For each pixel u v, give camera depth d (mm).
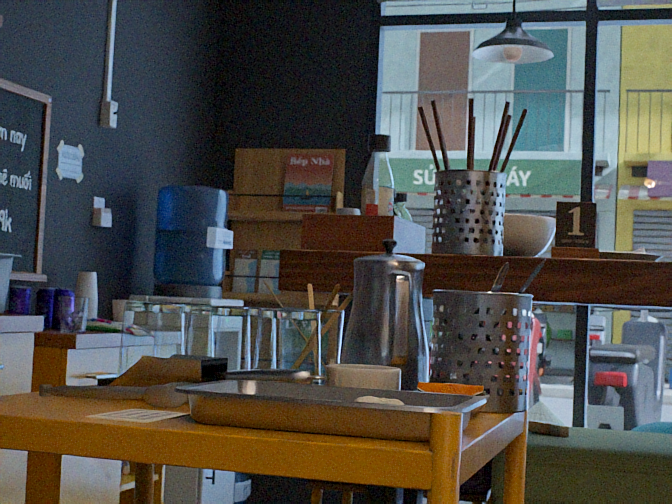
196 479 3874
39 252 3479
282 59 4768
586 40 4403
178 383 1120
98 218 3838
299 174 4681
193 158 4657
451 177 1651
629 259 1713
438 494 831
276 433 908
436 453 835
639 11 4352
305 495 4619
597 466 1785
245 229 4755
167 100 4395
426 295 1636
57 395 1114
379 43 4648
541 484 1808
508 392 1173
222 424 939
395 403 966
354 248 1750
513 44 3369
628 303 1553
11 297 3032
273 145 4755
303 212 4611
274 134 4757
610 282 1562
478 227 1637
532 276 1188
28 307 3042
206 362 1139
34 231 3465
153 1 4245
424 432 886
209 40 4780
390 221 1736
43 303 3153
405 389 1236
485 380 1167
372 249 1741
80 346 2947
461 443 844
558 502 1797
